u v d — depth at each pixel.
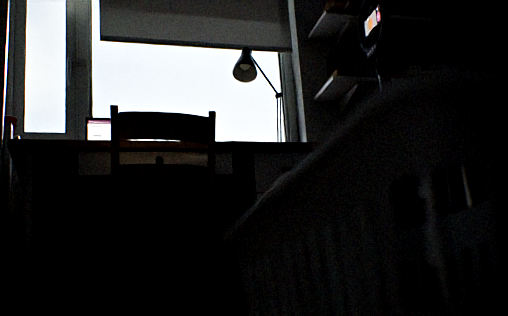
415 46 3.212
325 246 0.500
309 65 2.978
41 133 2.605
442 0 3.351
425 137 0.364
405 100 0.364
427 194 0.361
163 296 2.470
